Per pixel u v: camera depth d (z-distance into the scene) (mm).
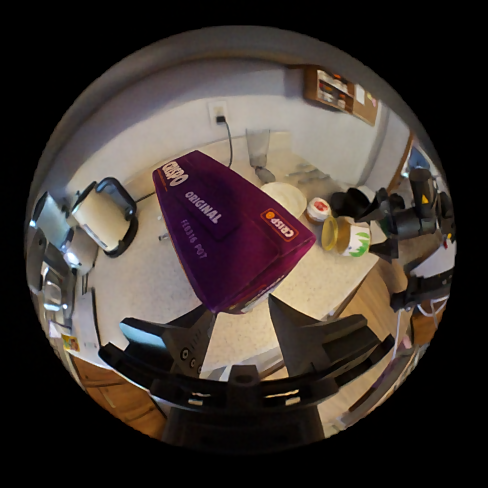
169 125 307
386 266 266
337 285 233
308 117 432
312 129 501
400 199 128
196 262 60
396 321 157
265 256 58
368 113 343
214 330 215
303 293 237
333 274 247
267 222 68
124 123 205
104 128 163
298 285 247
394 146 496
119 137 233
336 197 345
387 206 123
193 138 391
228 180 89
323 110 393
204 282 55
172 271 284
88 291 231
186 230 70
